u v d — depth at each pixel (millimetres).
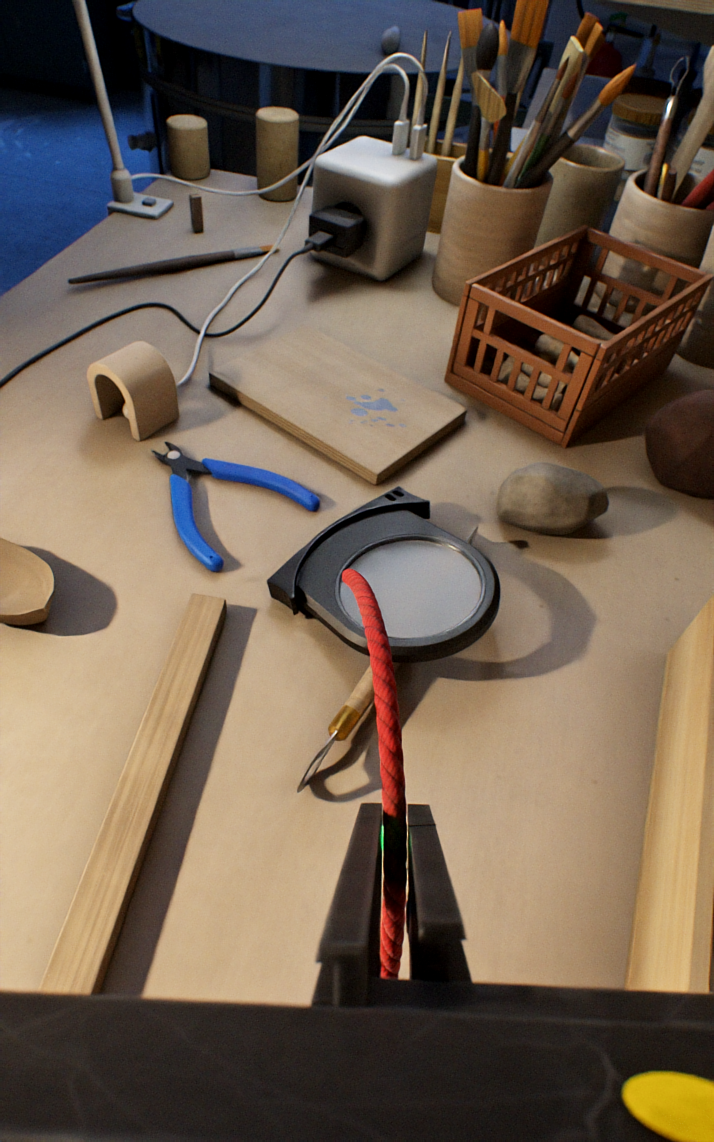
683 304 525
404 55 573
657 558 445
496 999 65
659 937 264
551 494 428
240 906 290
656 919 273
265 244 707
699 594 427
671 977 242
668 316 522
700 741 296
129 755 318
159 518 437
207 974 272
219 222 734
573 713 364
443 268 639
